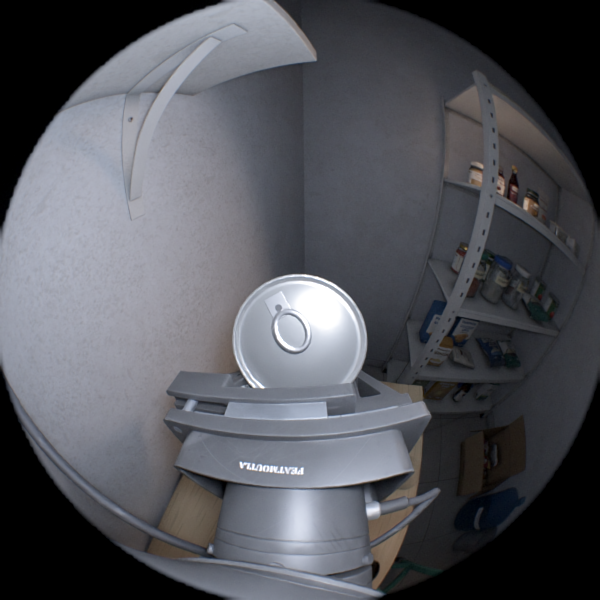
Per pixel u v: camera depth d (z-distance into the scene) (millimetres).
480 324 872
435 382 867
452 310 498
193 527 139
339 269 984
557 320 345
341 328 105
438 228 687
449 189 582
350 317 105
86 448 74
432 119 419
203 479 54
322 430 56
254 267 520
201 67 79
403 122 482
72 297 103
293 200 699
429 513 406
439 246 746
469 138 390
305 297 107
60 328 85
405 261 849
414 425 54
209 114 208
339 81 431
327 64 374
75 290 106
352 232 853
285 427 58
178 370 292
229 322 444
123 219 155
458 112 320
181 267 276
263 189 471
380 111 483
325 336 105
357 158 648
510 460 312
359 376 112
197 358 343
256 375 107
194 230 286
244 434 56
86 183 83
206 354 371
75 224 89
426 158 545
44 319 61
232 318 455
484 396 800
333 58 342
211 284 360
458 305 481
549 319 362
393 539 121
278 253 663
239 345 109
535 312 383
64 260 85
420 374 714
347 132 588
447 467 629
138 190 155
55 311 78
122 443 145
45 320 63
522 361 623
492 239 604
